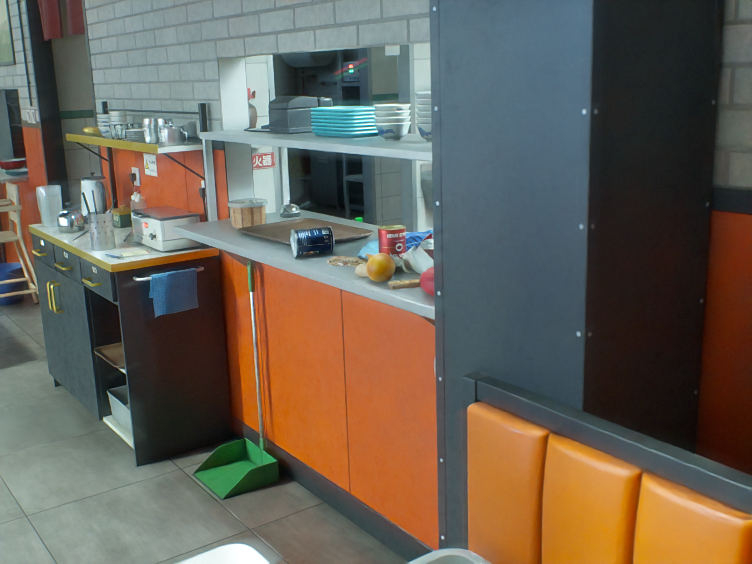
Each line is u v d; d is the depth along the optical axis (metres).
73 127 5.588
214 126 3.356
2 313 5.848
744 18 1.514
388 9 2.338
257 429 3.499
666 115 1.495
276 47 2.864
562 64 1.409
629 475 1.360
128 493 3.232
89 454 3.582
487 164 1.596
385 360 2.639
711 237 1.641
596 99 1.380
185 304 3.381
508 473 1.571
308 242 2.581
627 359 1.553
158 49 3.685
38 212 5.853
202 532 2.936
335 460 3.005
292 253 2.672
